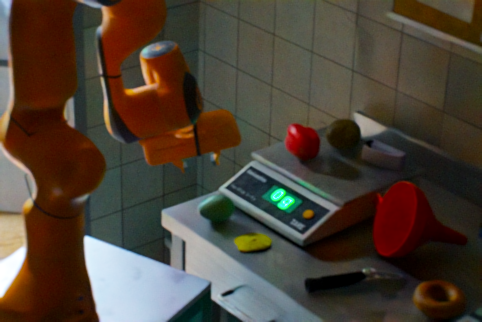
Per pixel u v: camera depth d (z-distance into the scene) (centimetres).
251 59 317.3
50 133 194.2
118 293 220.0
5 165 414.5
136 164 337.2
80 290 208.0
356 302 225.1
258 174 258.3
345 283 227.7
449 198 263.8
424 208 233.3
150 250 354.3
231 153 337.3
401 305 224.6
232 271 239.5
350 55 285.3
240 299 243.1
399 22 268.9
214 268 247.7
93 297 210.9
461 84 259.0
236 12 316.8
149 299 218.5
